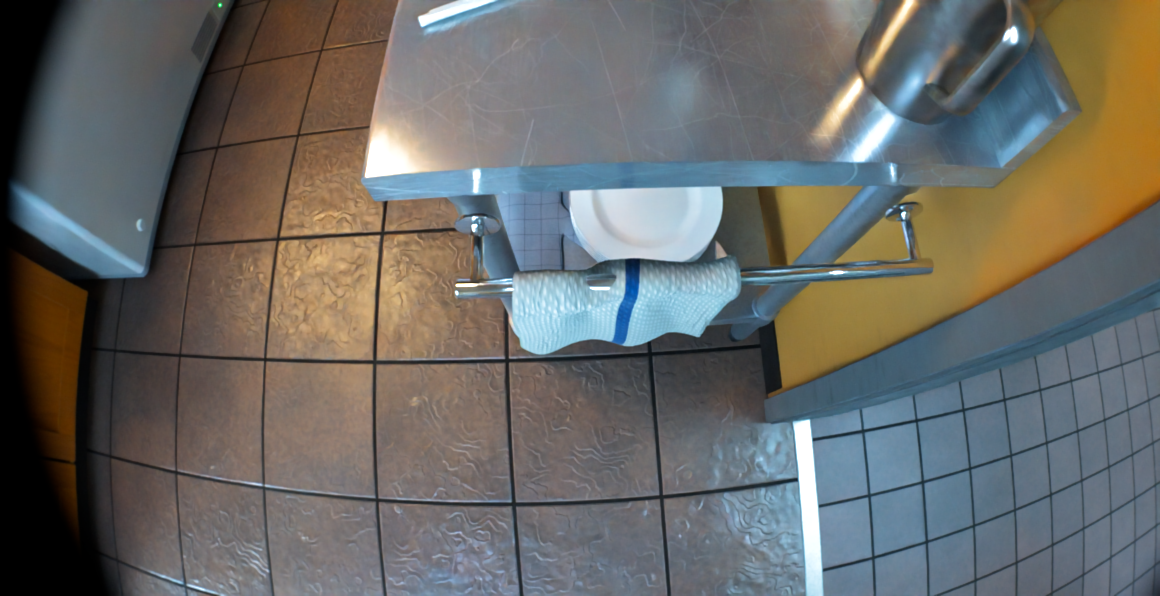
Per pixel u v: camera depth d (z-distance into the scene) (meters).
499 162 0.380
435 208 1.275
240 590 0.895
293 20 1.462
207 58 1.344
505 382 1.152
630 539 1.056
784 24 0.450
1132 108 0.276
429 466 1.071
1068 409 1.217
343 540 0.988
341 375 1.117
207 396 1.052
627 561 1.039
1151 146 0.263
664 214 0.991
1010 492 1.128
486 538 1.030
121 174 0.977
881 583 1.042
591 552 1.040
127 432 0.974
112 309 1.081
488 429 1.113
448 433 1.101
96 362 1.019
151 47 1.041
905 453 1.156
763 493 1.109
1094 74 0.311
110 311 1.078
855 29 0.458
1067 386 1.241
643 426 1.143
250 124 1.318
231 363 1.090
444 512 1.040
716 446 1.139
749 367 1.205
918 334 0.592
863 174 0.425
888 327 0.683
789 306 1.053
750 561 1.054
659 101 0.408
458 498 1.054
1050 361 1.264
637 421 1.146
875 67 0.411
